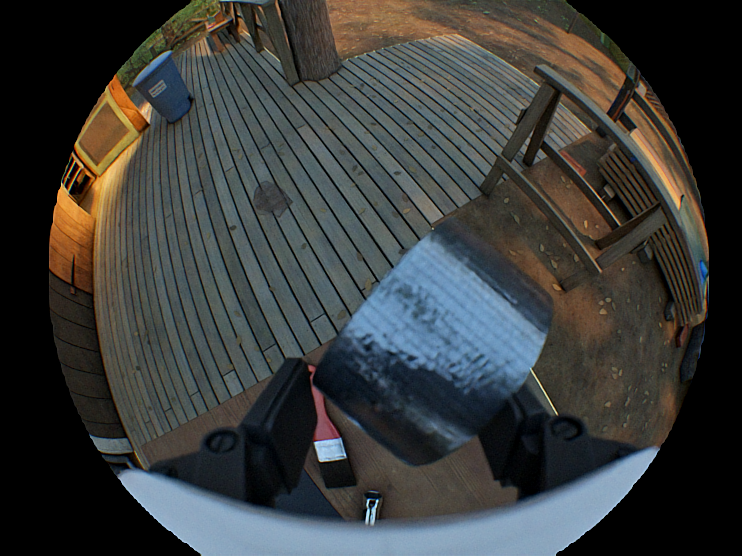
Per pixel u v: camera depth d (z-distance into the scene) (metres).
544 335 0.069
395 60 1.822
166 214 1.495
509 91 1.661
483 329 0.068
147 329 1.259
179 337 1.243
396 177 1.434
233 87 1.896
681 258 0.851
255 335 1.224
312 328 1.251
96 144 1.458
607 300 1.157
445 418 0.065
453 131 1.525
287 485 0.061
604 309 1.144
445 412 0.065
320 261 1.316
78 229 1.270
